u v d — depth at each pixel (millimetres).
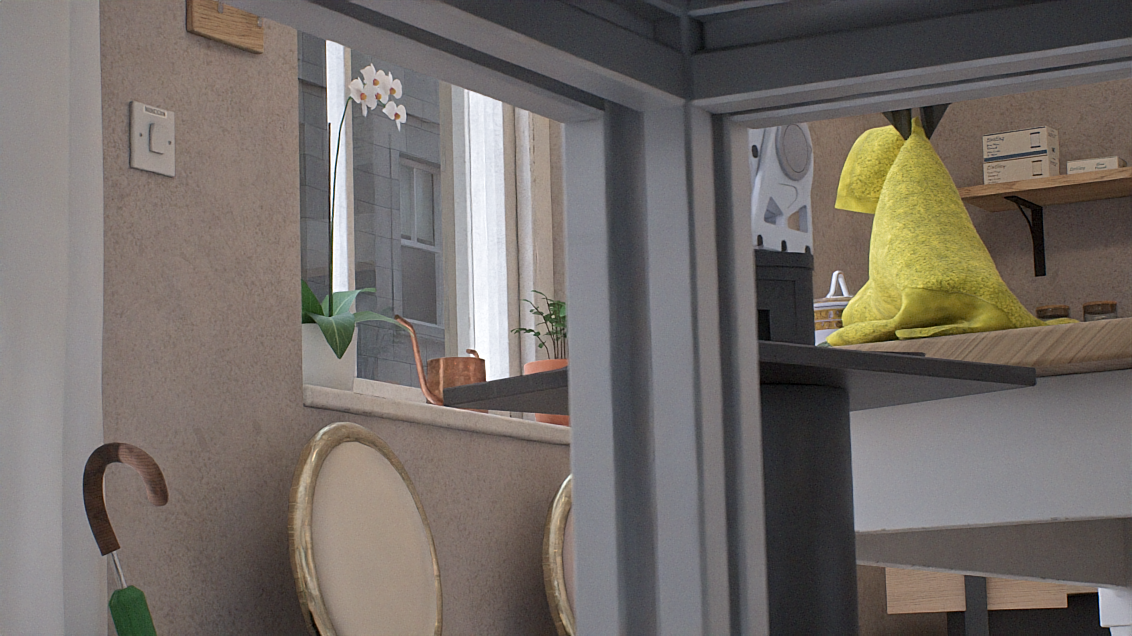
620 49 841
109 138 3696
